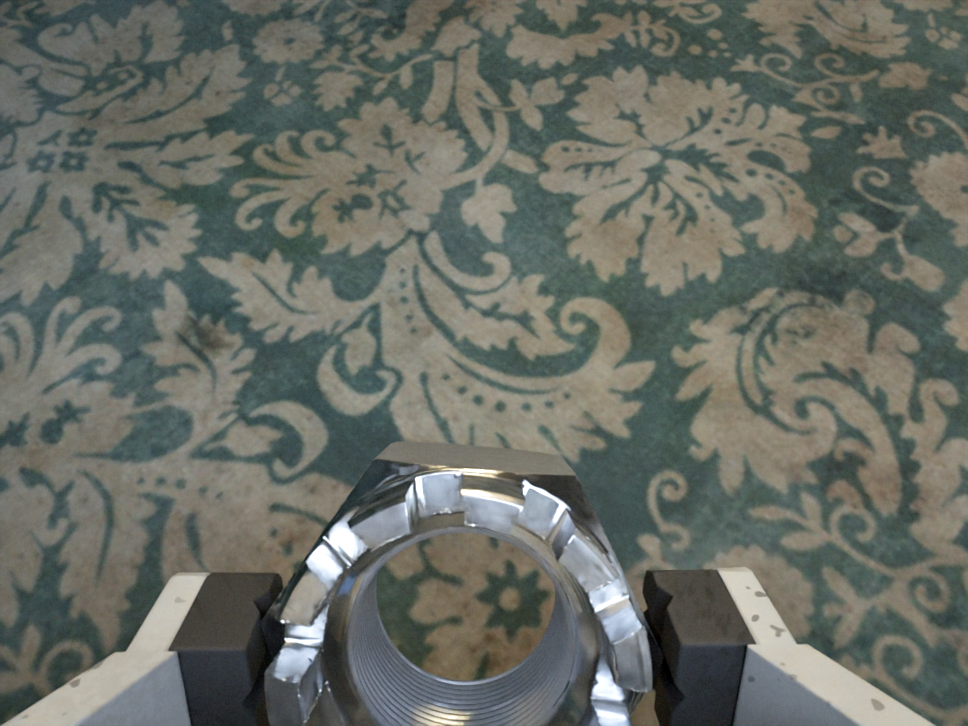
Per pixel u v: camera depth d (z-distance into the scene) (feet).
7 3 0.972
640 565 0.619
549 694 0.307
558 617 0.342
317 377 0.705
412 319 0.736
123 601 0.605
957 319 0.737
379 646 0.344
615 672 0.260
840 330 0.731
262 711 0.303
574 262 0.771
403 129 0.863
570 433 0.677
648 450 0.669
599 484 0.654
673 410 0.689
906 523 0.637
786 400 0.694
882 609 0.602
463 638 0.591
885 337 0.727
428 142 0.853
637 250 0.778
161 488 0.651
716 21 0.957
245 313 0.739
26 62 0.917
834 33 0.946
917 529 0.634
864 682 0.262
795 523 0.637
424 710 0.328
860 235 0.788
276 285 0.756
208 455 0.666
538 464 0.320
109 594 0.607
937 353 0.718
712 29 0.949
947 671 0.580
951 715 0.565
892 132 0.862
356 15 0.961
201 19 0.957
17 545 0.627
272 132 0.860
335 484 0.653
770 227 0.793
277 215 0.800
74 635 0.592
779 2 0.976
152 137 0.856
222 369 0.709
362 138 0.856
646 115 0.874
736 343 0.724
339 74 0.908
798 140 0.855
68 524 0.635
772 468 0.661
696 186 0.821
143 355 0.716
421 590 0.609
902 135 0.859
